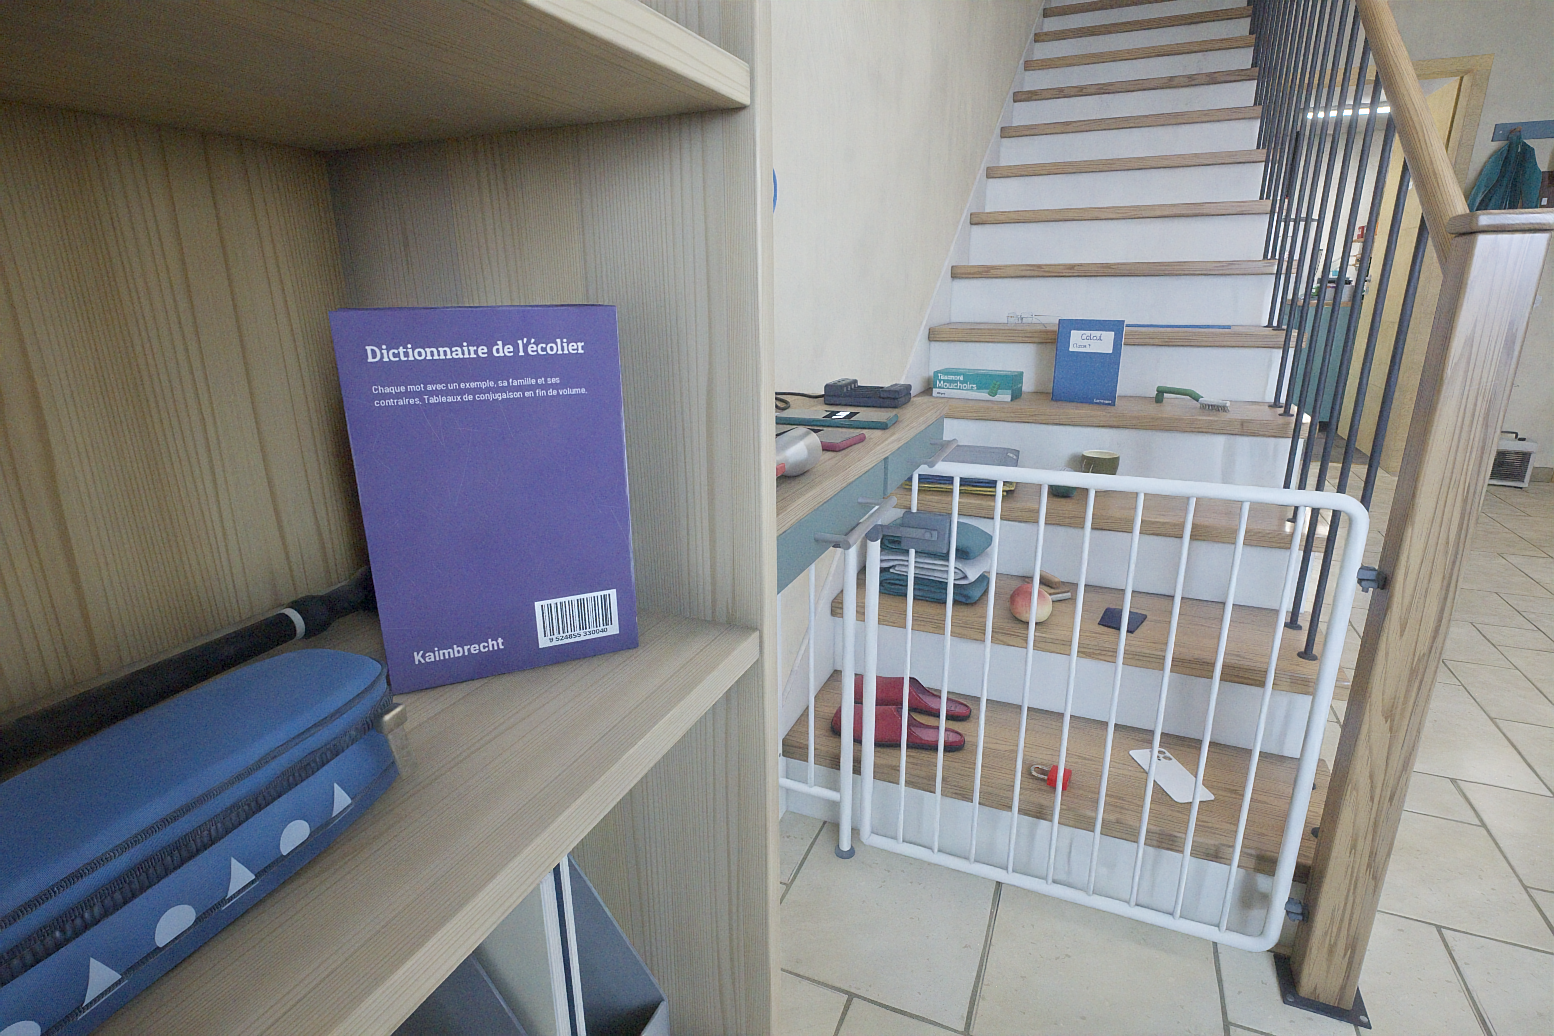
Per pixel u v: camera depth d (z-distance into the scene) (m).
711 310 0.448
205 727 0.274
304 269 0.527
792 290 1.387
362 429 0.377
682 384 0.468
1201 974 1.221
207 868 0.250
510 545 0.420
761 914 0.558
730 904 0.567
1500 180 3.827
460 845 0.304
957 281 2.573
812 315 1.490
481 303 0.512
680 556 0.503
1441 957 1.247
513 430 0.406
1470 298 0.883
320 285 0.539
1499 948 1.263
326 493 0.560
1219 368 2.090
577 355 0.409
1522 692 2.041
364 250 0.541
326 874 0.289
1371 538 3.262
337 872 0.290
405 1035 0.513
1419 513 0.956
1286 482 1.767
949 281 2.549
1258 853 1.221
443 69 0.333
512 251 0.492
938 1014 1.159
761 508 0.469
